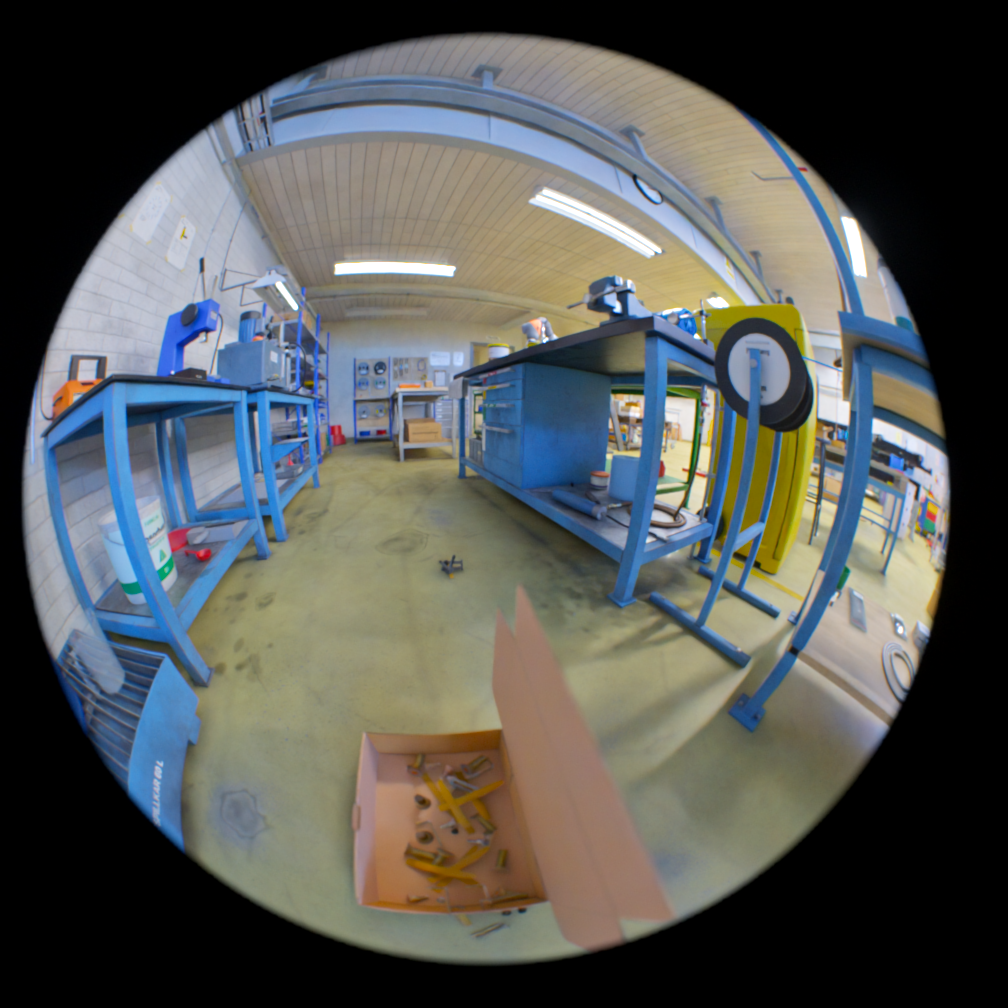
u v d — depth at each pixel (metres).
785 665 0.296
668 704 0.478
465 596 0.955
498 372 1.499
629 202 1.302
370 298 3.845
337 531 1.419
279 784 0.253
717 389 0.893
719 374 0.595
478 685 0.601
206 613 0.649
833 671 0.169
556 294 3.865
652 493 0.772
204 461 1.227
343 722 0.453
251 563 1.019
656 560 1.155
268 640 0.634
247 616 0.705
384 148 0.798
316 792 0.270
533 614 0.247
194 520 1.010
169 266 0.402
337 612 0.818
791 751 0.176
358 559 1.158
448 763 0.396
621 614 0.834
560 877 0.093
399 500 1.942
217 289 0.968
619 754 0.386
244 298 1.400
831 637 0.243
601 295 0.613
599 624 0.799
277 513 1.214
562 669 0.642
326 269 2.537
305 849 0.134
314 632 0.713
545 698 0.211
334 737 0.410
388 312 4.361
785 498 0.825
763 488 0.958
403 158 0.955
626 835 0.061
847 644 0.192
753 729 0.304
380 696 0.543
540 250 2.515
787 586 0.782
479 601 0.930
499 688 0.420
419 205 1.626
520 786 0.269
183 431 0.894
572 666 0.649
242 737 0.317
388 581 1.018
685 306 3.180
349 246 2.138
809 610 0.273
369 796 0.276
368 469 2.933
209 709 0.335
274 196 0.898
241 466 0.942
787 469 0.802
